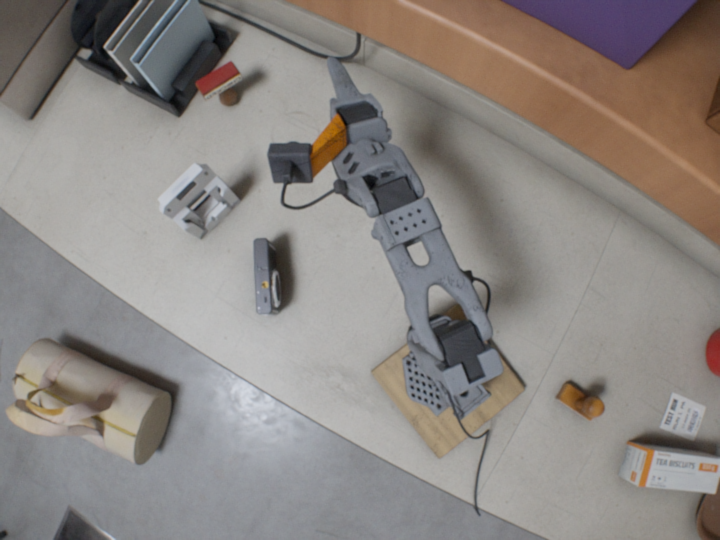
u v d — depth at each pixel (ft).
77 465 4.812
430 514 4.805
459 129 2.256
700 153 0.362
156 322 2.128
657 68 0.372
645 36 0.321
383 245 1.321
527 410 2.088
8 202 2.195
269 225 2.187
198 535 4.739
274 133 2.246
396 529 4.781
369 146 1.386
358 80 2.285
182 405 4.932
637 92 0.368
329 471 4.861
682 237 2.065
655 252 2.188
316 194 2.208
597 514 2.020
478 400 1.820
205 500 4.797
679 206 0.418
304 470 4.859
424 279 1.301
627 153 0.397
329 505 4.811
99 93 2.275
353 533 4.771
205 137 2.242
